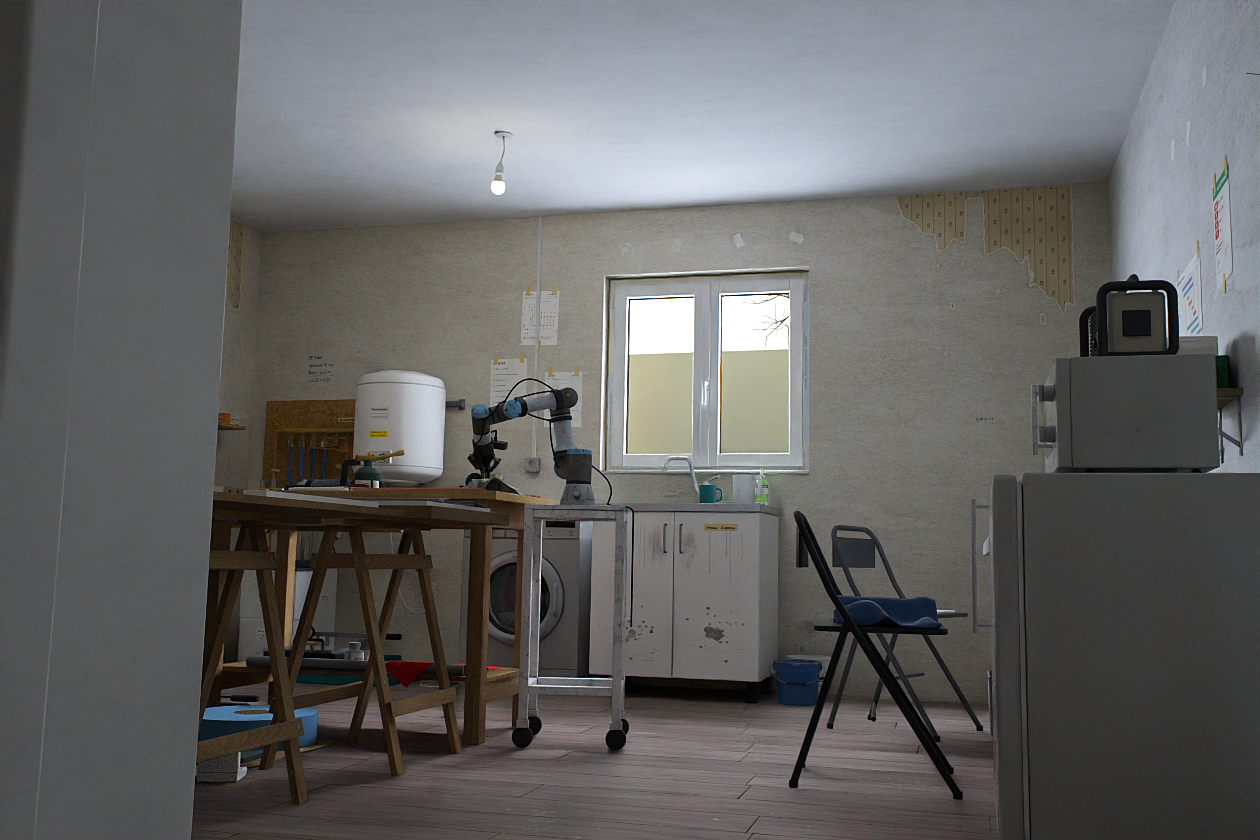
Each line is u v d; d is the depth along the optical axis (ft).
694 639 18.161
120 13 1.177
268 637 10.399
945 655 19.062
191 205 1.279
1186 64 12.549
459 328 21.978
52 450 1.020
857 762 12.826
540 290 21.634
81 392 1.116
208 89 1.311
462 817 9.738
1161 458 8.603
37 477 1.003
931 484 19.438
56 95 1.031
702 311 20.994
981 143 17.675
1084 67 14.953
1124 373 8.738
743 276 20.993
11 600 0.975
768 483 19.911
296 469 22.444
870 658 11.247
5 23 1.010
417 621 21.492
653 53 14.753
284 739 10.054
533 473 21.257
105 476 1.146
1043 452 19.047
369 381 20.583
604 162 18.817
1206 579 8.342
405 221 22.353
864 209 20.275
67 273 1.040
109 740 1.147
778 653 19.750
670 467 20.919
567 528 18.924
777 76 15.377
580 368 21.265
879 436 19.748
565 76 15.505
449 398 21.860
